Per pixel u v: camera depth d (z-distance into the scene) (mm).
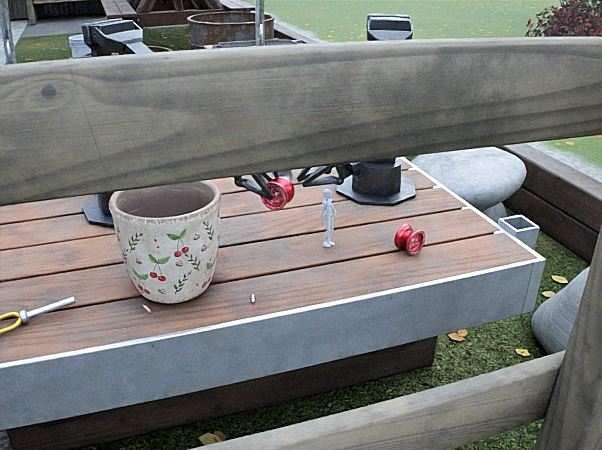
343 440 888
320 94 625
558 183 2337
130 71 549
